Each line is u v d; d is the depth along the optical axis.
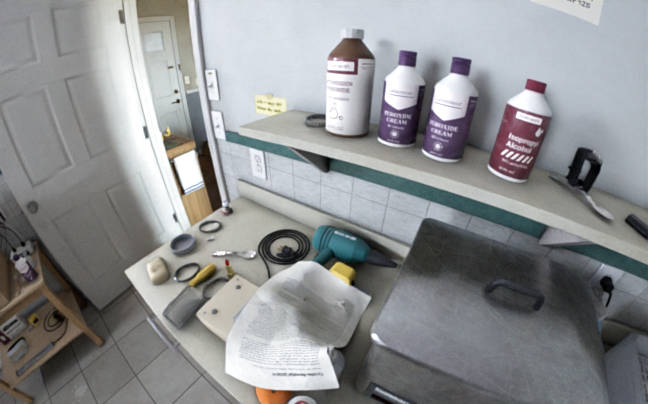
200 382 1.070
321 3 0.469
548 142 0.358
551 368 0.187
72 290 1.231
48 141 0.872
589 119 0.291
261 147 0.801
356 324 0.537
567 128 0.324
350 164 0.638
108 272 1.366
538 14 0.267
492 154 0.347
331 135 0.467
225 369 0.427
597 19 0.205
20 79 0.640
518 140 0.293
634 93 0.215
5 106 0.614
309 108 0.635
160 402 0.937
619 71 0.220
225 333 0.455
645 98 0.203
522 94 0.279
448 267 0.335
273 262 0.701
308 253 0.741
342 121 0.439
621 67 0.214
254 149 0.834
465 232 0.408
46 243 0.954
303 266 0.631
